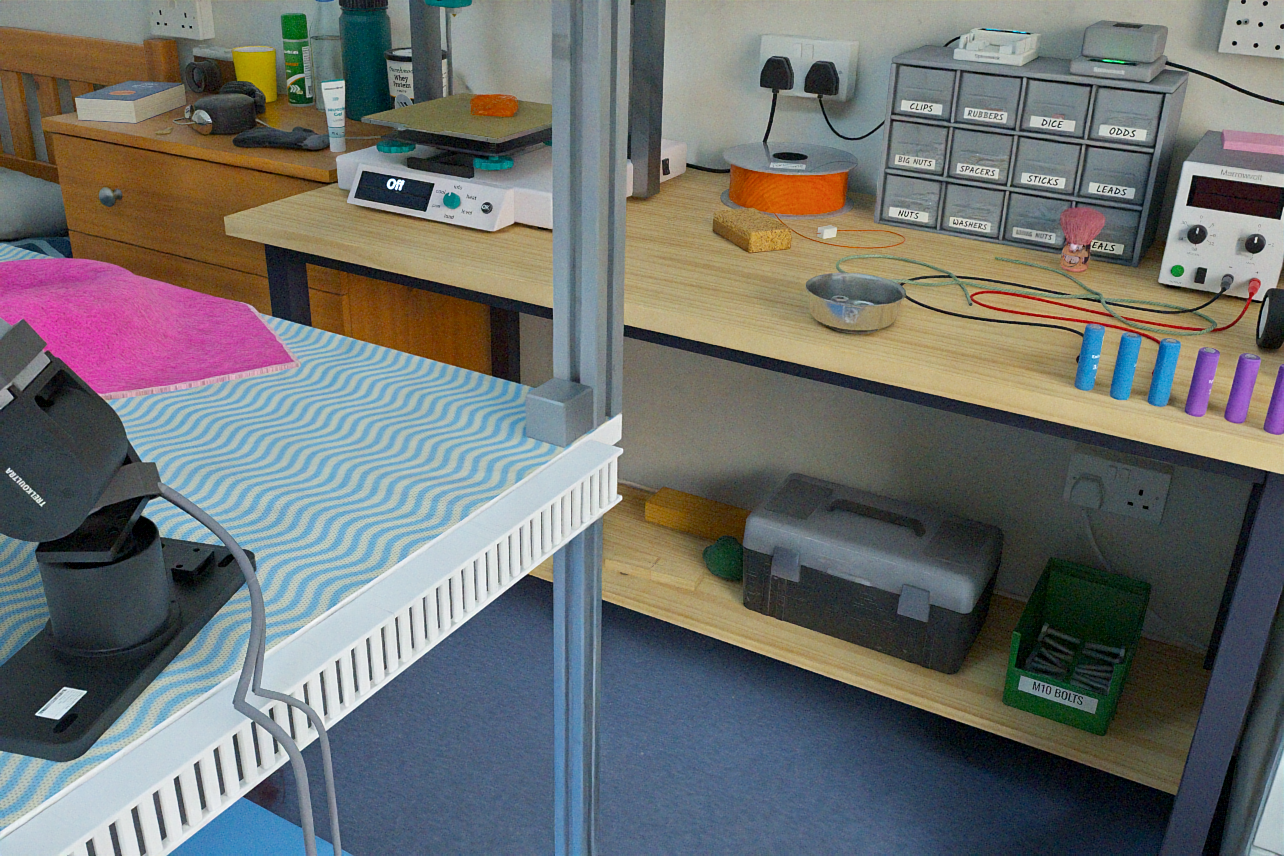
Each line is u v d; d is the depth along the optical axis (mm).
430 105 1780
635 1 1676
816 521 1841
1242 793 1561
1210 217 1427
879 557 1763
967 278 1505
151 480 660
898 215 1702
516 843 1712
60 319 976
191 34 2437
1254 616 1204
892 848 1720
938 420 1976
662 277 1482
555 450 898
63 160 2168
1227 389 1211
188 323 1099
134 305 1036
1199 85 1609
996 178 1616
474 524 803
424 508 815
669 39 1966
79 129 2097
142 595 637
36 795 561
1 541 763
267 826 1419
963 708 1712
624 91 849
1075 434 1233
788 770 1863
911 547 1779
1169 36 1605
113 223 2162
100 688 617
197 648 667
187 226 2067
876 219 1720
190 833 603
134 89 2191
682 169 1915
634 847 1711
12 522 603
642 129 1744
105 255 2207
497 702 1994
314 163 1881
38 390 595
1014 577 2011
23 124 2788
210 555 720
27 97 2828
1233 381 1130
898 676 1776
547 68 2100
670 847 1712
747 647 1856
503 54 2134
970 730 1958
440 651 2116
